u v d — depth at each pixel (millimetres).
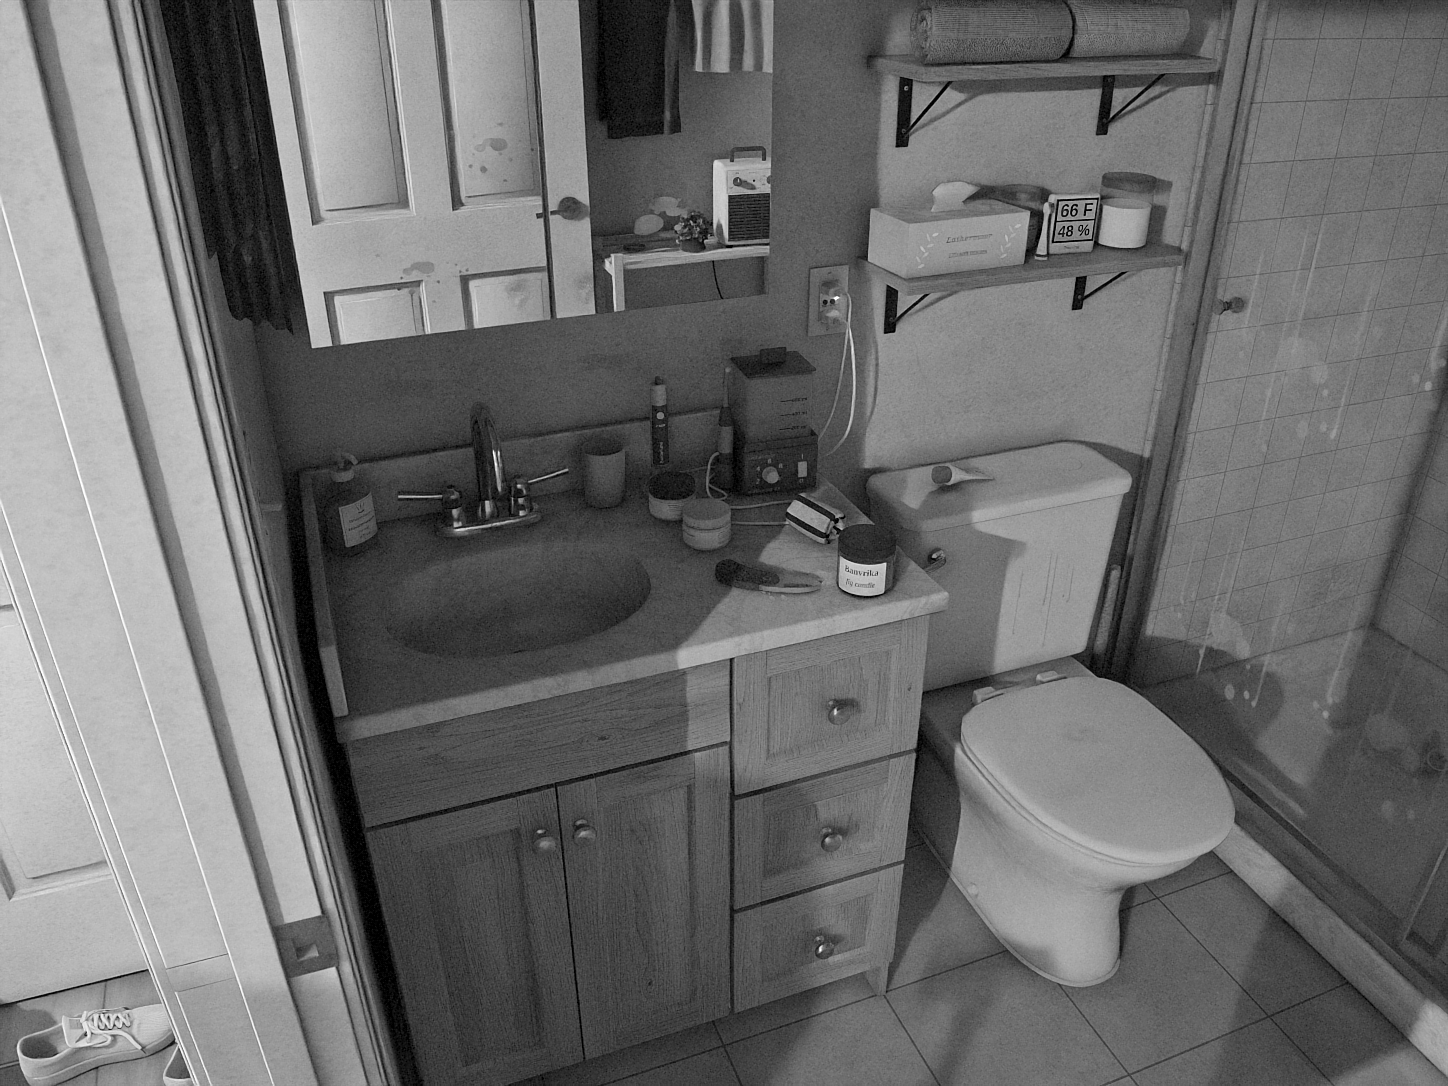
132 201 612
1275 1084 1828
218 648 751
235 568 736
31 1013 1949
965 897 2204
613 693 1451
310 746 883
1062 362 2112
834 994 2004
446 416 1729
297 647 1255
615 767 1509
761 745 1586
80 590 700
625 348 1784
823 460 2018
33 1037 1827
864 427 2017
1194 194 2032
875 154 1785
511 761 1442
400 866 1455
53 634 706
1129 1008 1968
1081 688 2059
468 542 1688
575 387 1784
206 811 792
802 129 1723
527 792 1479
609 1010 1728
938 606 1564
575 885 1581
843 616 1512
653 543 1684
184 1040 900
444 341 1675
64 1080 1827
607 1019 1736
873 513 2037
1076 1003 1980
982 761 1904
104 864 1909
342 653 1432
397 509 1748
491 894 1535
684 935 1721
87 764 761
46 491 665
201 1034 896
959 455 2124
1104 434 2233
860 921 1859
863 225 1835
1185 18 1730
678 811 1595
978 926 2139
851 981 2028
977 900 2170
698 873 1659
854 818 1728
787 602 1538
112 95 586
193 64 779
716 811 1614
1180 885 2223
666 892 1655
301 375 1621
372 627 1486
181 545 710
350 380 1650
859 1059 1886
